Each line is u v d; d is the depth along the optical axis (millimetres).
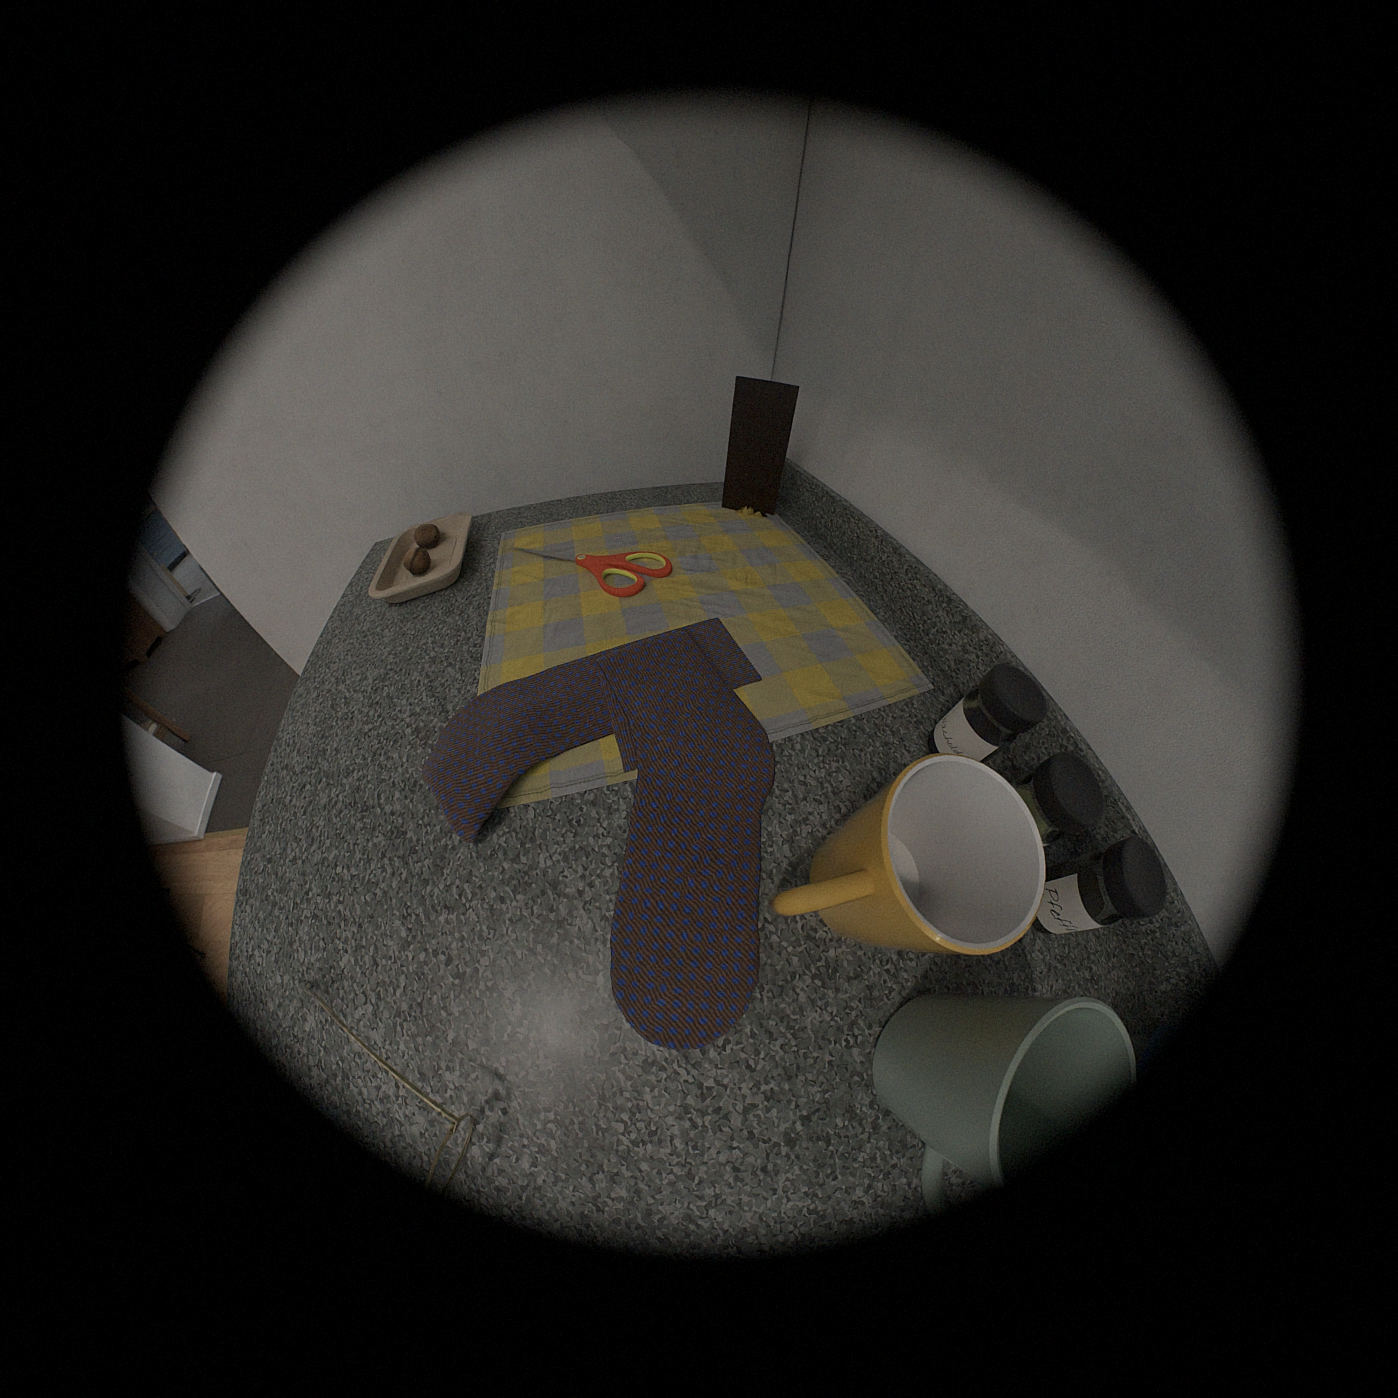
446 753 195
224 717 999
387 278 182
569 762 215
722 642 288
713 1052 121
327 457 289
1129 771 152
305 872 137
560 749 218
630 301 308
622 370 374
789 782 219
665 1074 112
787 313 353
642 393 407
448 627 284
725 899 169
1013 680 180
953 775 137
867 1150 84
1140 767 144
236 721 1006
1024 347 145
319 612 429
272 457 244
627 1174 76
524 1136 81
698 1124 96
